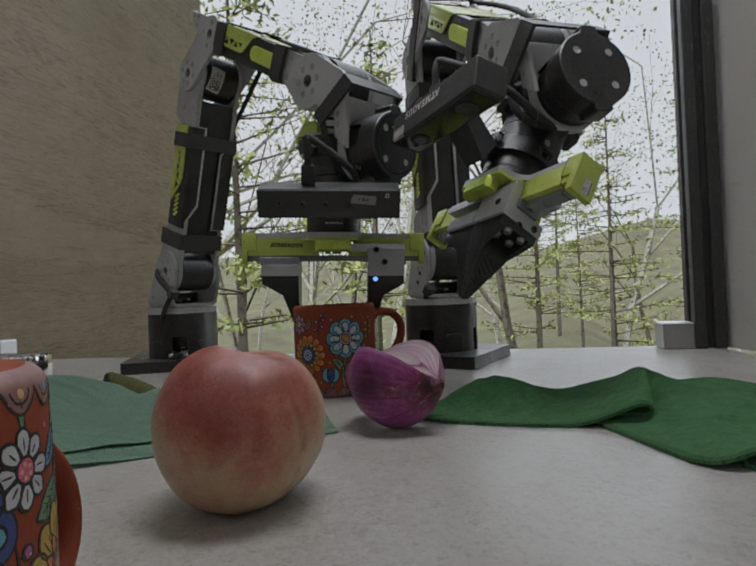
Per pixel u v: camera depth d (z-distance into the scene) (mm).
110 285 1494
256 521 248
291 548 221
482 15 595
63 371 788
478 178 470
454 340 699
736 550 205
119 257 1535
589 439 353
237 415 234
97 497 286
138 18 1668
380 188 484
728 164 749
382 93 540
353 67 571
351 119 533
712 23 751
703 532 220
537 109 454
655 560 200
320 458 336
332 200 482
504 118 515
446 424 405
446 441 362
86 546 230
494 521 238
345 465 321
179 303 797
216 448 231
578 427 382
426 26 668
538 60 463
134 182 1615
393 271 566
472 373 627
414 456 333
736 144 732
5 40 1196
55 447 182
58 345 1306
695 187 753
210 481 233
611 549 210
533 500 259
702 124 761
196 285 780
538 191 419
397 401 372
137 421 426
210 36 685
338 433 392
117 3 1574
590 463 307
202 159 735
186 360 259
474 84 397
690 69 755
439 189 709
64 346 1324
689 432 335
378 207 486
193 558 216
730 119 743
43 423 137
